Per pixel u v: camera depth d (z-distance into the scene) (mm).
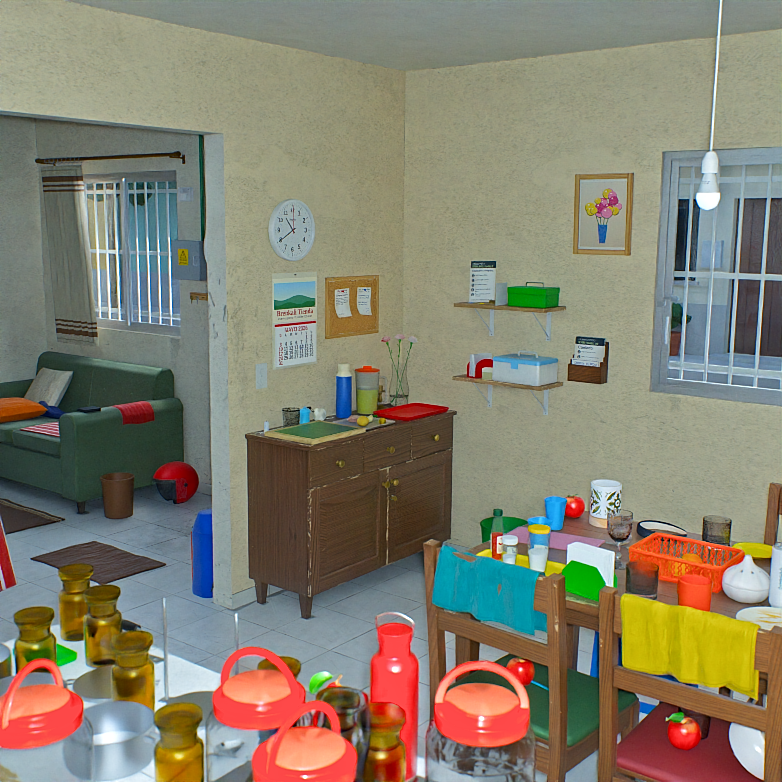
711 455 4374
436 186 5094
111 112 3785
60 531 5695
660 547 3126
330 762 1192
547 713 2656
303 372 4771
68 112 3644
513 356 4796
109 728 1614
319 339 4835
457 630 2658
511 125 4784
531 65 4680
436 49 4484
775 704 2137
